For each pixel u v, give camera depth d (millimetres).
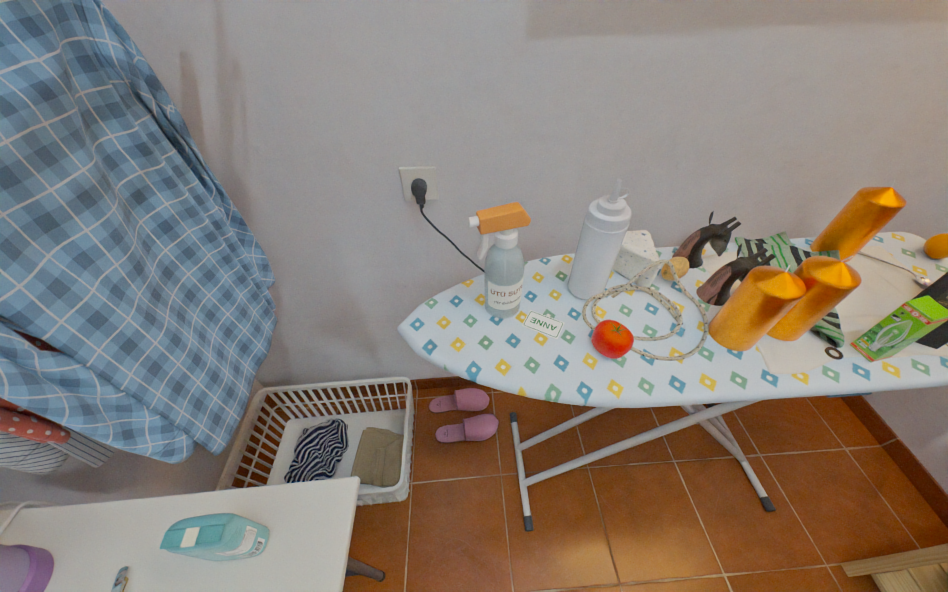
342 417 1428
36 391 401
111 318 479
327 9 582
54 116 434
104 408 481
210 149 729
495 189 841
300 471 1243
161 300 584
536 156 789
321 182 796
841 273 507
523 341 603
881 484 1268
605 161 812
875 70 721
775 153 836
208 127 699
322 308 1105
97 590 513
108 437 487
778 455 1335
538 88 689
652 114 744
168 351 563
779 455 1335
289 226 875
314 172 778
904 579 1010
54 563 534
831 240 715
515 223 507
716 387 543
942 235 712
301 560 532
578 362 574
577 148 783
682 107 739
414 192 785
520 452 1319
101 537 556
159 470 949
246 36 601
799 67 704
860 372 559
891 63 714
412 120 713
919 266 720
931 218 1031
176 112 621
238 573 523
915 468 1255
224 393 682
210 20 583
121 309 495
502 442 1368
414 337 611
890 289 678
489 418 1388
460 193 842
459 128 731
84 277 456
